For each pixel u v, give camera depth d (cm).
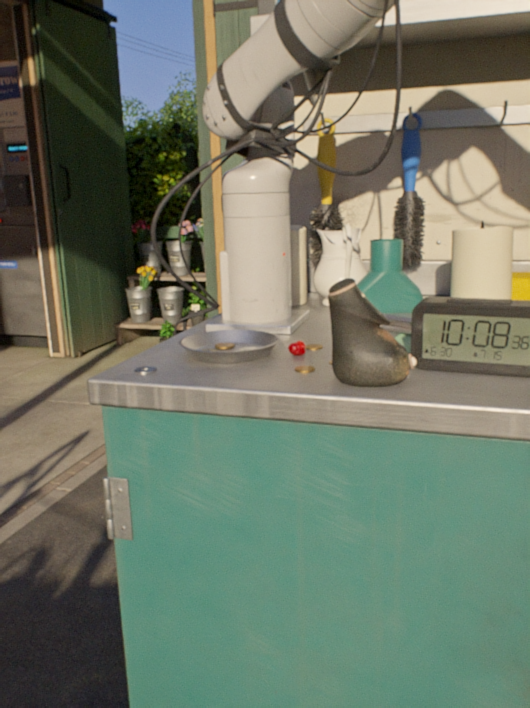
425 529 64.5
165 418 70.5
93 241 452.4
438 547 64.6
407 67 109.1
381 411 61.7
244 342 83.6
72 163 425.3
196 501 71.9
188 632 76.7
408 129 110.9
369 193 115.9
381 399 61.6
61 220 417.4
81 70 429.4
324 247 106.9
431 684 68.6
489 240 89.8
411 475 63.6
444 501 63.2
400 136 112.0
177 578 75.2
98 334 464.2
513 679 65.6
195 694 78.6
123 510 74.9
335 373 66.2
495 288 91.0
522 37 103.1
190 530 73.1
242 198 87.2
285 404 64.5
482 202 110.7
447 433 60.3
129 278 484.0
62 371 409.3
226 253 91.3
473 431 59.5
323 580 69.4
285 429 66.5
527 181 107.8
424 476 63.2
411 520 64.7
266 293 90.2
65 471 264.7
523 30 99.7
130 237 499.0
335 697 72.6
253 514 70.1
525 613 63.5
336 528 67.5
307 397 63.6
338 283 64.7
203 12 304.7
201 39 308.0
